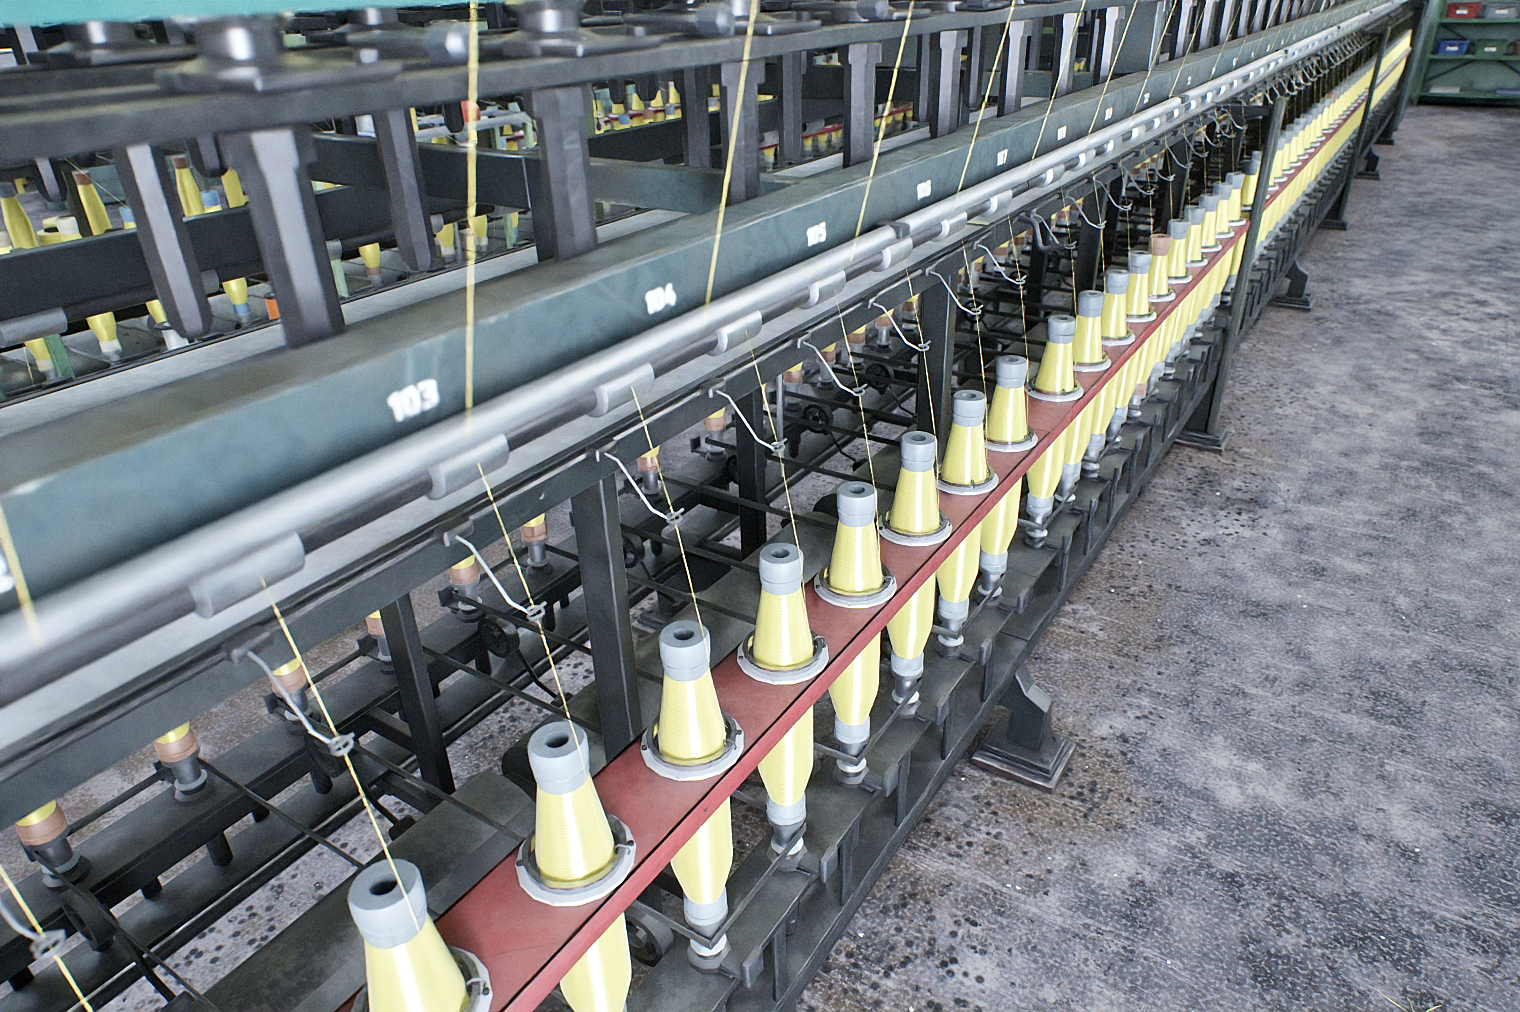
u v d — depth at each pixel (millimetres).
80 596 311
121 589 319
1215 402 3231
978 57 1424
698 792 934
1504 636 2353
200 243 1068
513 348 466
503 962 778
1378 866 1768
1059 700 2185
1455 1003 1534
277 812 1295
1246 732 2081
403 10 1280
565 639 1608
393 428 419
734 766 964
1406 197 6613
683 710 940
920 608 1394
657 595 2424
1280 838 1829
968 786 1962
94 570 331
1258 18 2092
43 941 499
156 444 338
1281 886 1734
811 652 1104
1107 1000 1551
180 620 656
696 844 1015
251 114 362
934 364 1746
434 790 1322
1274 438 3349
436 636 1713
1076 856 1803
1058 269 3825
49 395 1023
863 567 1198
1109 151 1863
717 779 949
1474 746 2029
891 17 733
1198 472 3140
